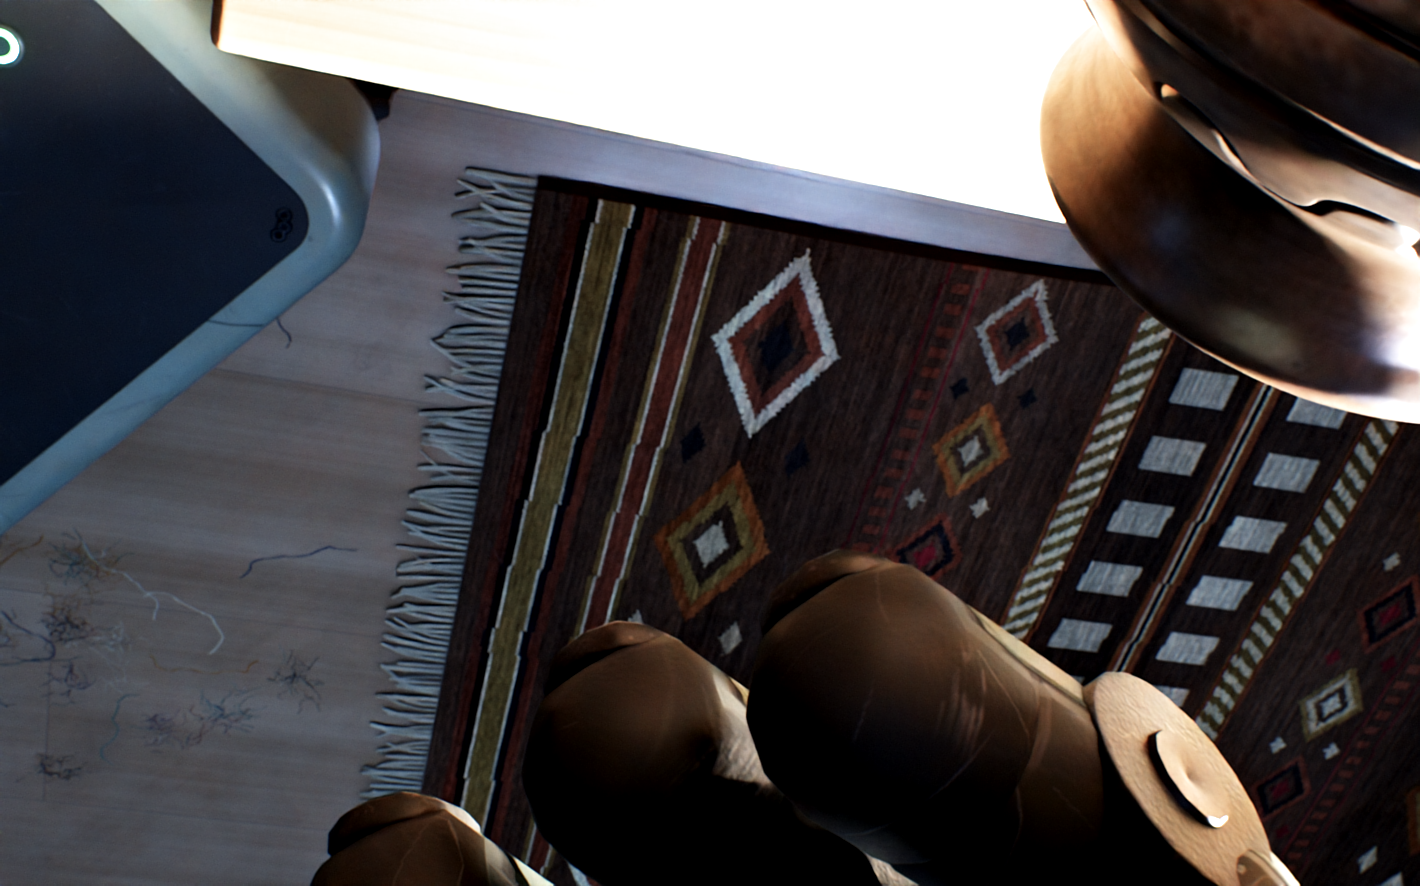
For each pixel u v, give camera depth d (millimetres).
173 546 1218
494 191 1070
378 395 1158
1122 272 238
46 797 1354
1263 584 1330
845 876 91
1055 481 1250
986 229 1124
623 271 1112
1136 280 237
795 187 1093
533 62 288
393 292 1111
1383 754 1462
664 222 1093
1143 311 1168
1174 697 1396
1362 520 1300
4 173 763
